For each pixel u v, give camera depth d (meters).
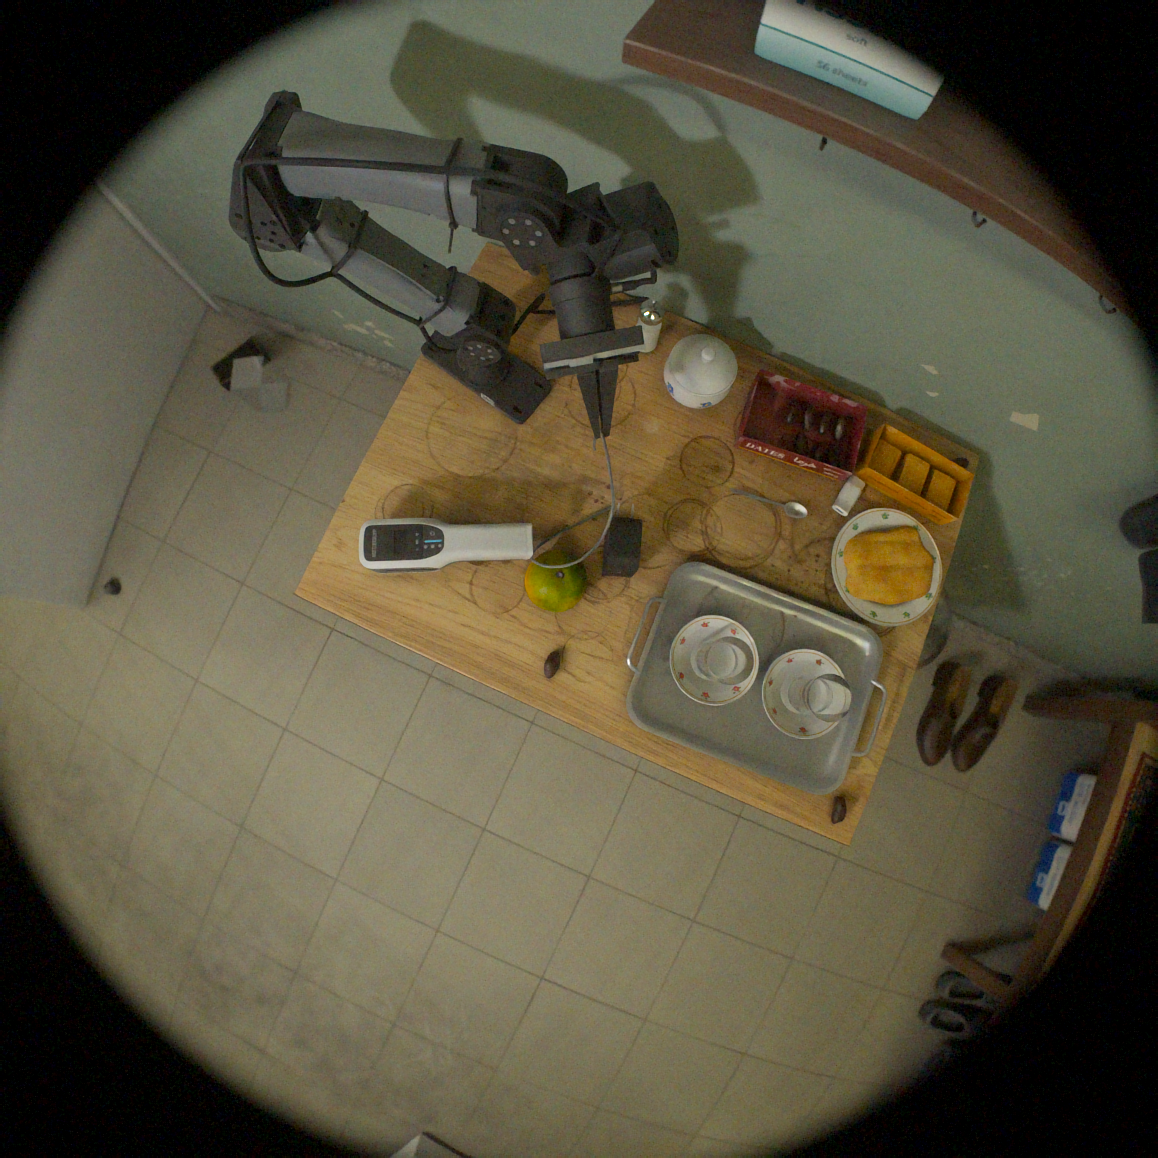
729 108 0.454
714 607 0.715
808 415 0.738
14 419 1.051
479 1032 1.292
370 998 1.301
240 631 1.438
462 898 1.345
